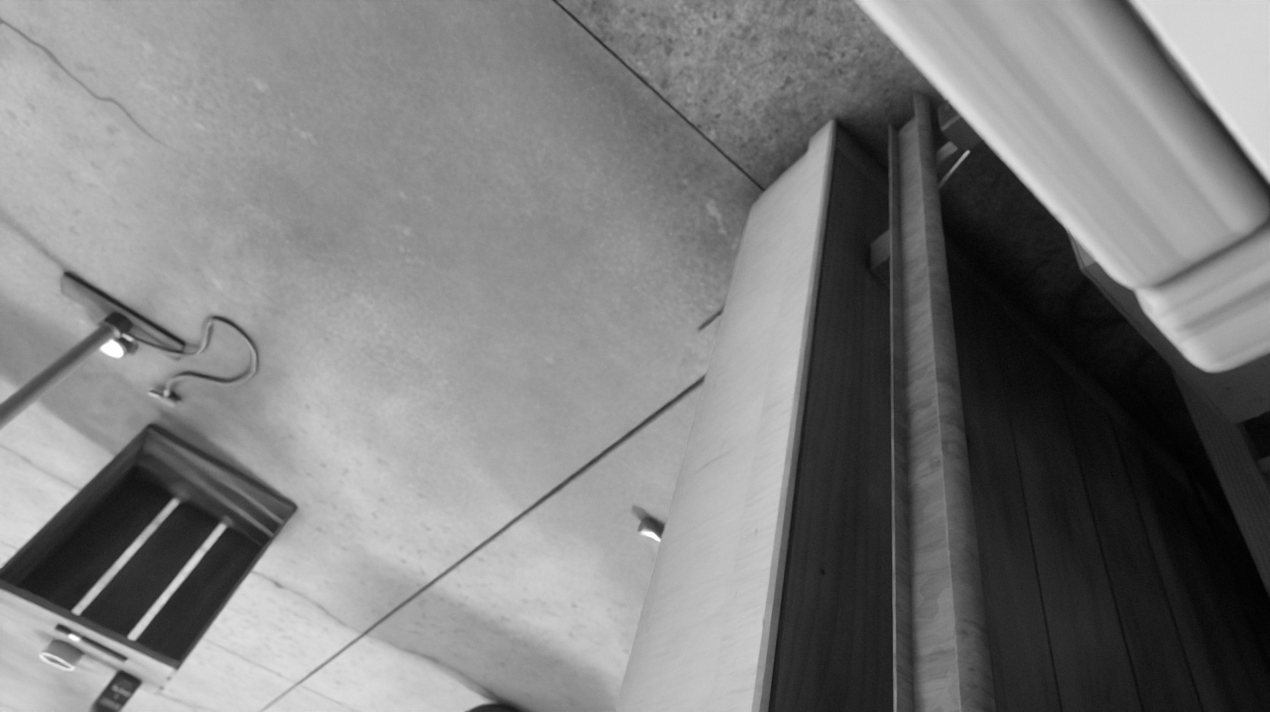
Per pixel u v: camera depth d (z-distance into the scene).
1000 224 0.988
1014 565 0.647
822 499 0.513
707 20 0.891
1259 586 1.135
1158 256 0.094
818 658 0.431
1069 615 0.670
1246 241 0.093
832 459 0.546
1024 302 1.061
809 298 0.653
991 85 0.084
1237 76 0.079
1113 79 0.081
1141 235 0.092
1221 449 0.934
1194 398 1.008
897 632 0.415
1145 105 0.082
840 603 0.469
